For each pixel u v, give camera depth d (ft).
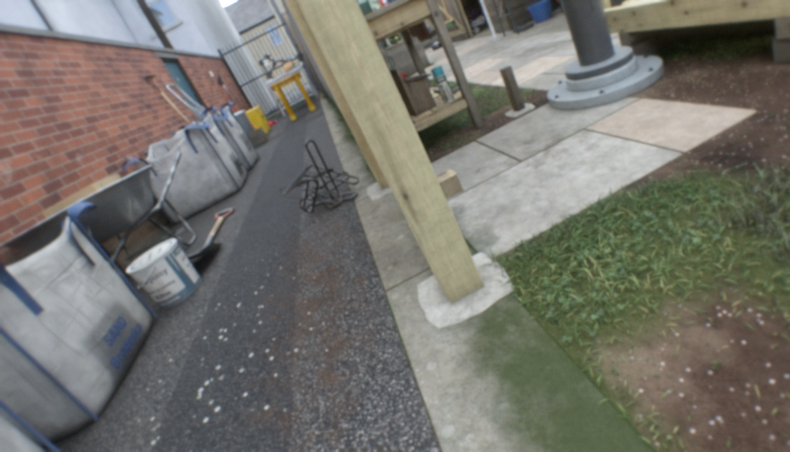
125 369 4.802
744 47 5.319
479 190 5.091
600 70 5.844
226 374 3.922
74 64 11.365
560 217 3.817
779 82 4.141
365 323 3.702
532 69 9.519
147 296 7.214
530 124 6.331
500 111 7.649
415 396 2.723
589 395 2.183
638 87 5.560
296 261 5.638
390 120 2.797
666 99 5.008
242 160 14.652
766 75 4.391
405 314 3.562
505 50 13.567
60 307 4.320
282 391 3.349
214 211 11.231
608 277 2.859
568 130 5.489
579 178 4.279
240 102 32.383
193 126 11.077
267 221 8.004
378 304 3.880
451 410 2.499
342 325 3.829
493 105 8.225
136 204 7.737
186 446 3.223
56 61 10.541
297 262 5.593
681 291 2.501
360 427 2.683
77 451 3.800
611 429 1.971
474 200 4.912
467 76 12.321
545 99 7.124
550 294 3.001
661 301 2.508
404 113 2.802
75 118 10.249
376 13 6.249
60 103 9.903
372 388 2.956
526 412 2.265
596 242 3.285
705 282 2.473
